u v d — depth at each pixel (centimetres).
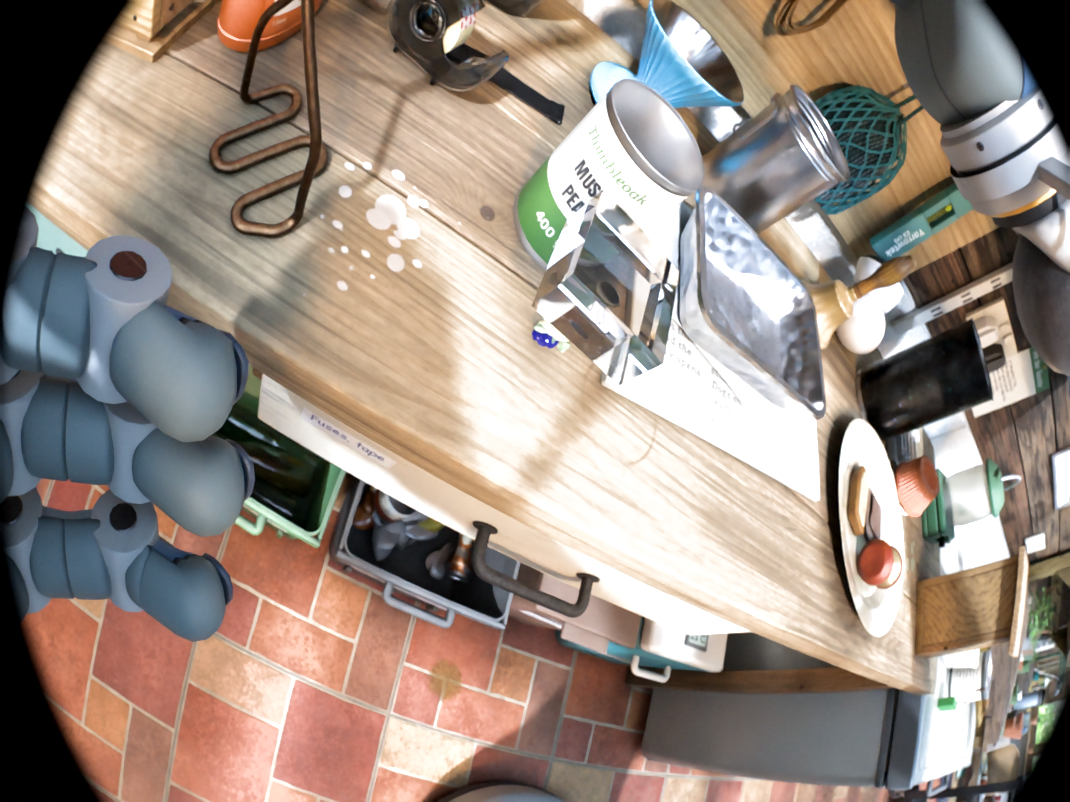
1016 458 85.2
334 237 25.6
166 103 20.0
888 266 47.9
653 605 49.6
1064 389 63.1
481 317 30.0
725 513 38.8
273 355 23.0
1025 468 86.3
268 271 23.0
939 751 77.8
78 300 6.4
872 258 56.6
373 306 26.2
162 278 8.3
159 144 19.7
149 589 10.0
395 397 25.8
